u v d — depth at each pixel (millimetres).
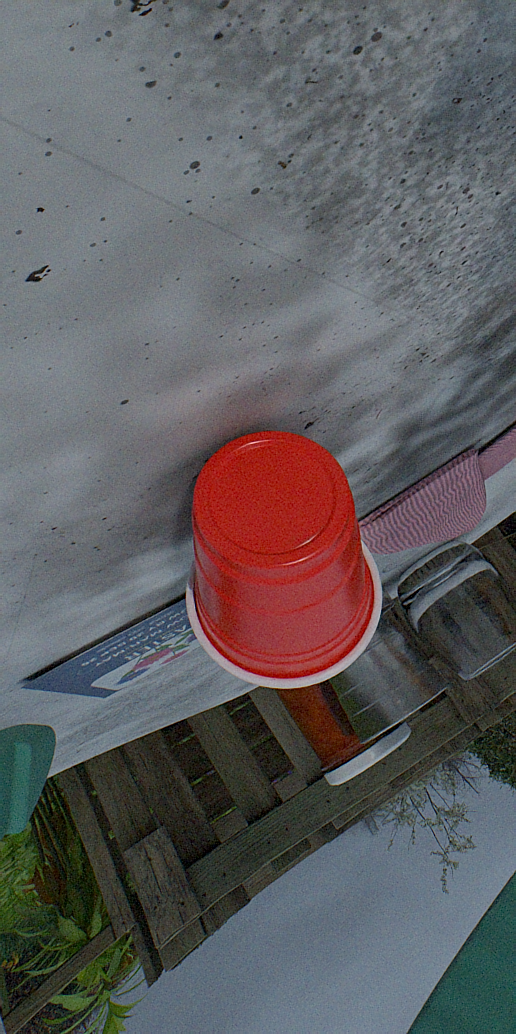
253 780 1562
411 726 1731
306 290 124
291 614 141
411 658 487
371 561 187
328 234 116
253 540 133
